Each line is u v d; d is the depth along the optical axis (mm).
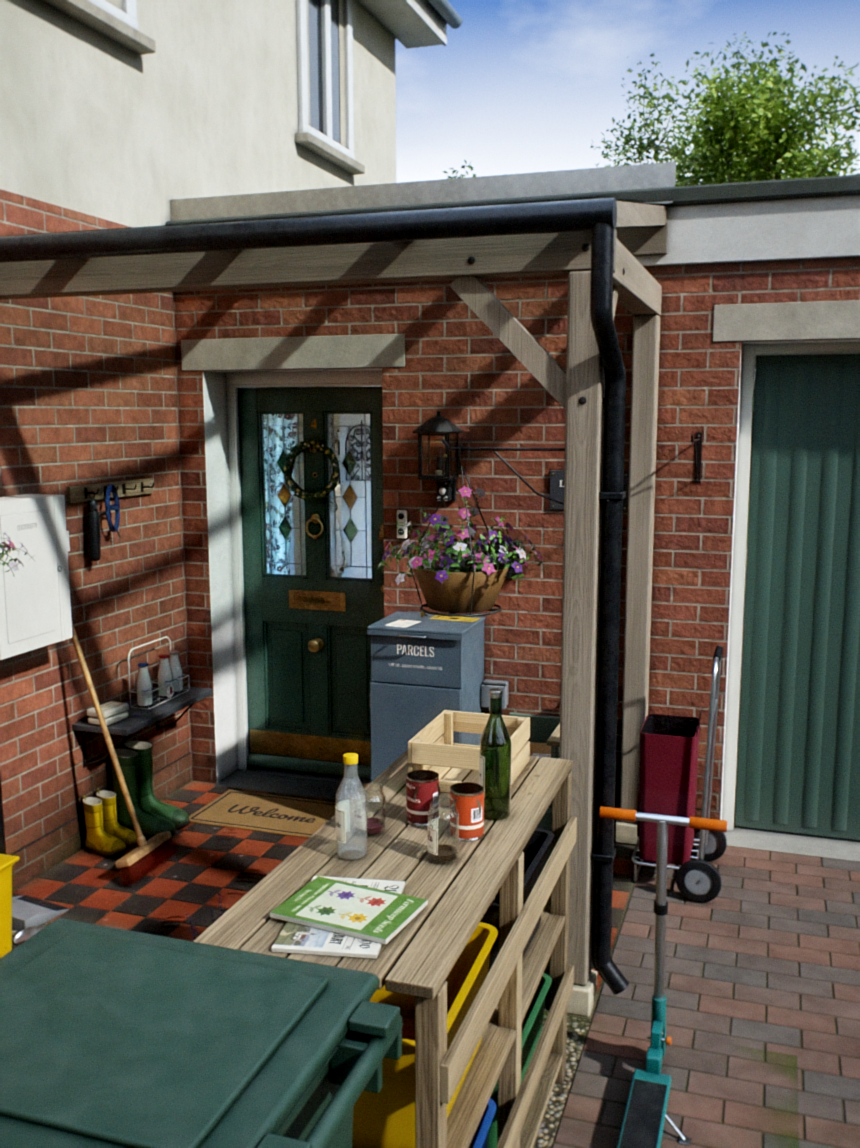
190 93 5026
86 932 1720
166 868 4305
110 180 4469
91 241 3191
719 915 3894
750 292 4170
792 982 3433
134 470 4736
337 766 5344
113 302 4529
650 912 3925
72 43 4194
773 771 4622
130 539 4732
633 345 4237
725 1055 3047
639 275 3613
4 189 3871
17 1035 1414
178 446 5072
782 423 4397
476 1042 1906
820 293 4091
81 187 4289
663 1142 2679
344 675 5280
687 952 3626
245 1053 1373
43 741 4228
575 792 3153
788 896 4047
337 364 4759
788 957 3592
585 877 3183
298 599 5286
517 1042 2316
